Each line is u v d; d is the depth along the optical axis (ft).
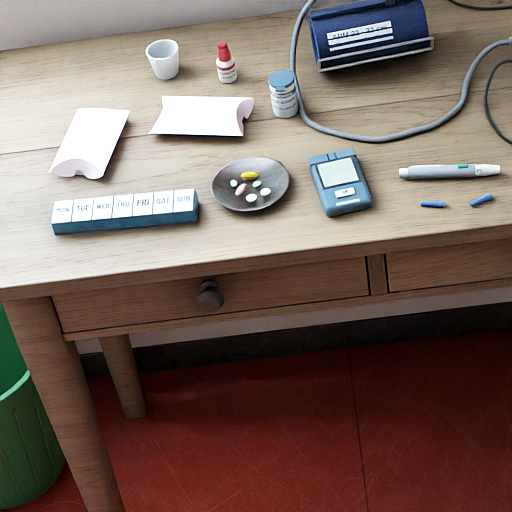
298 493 7.636
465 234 5.434
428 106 5.928
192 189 5.655
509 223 5.409
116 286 5.543
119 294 5.747
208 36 6.451
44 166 5.980
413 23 5.976
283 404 8.063
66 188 5.867
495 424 7.780
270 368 8.256
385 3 5.991
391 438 7.805
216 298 5.643
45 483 7.785
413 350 8.211
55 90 6.324
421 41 5.969
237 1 6.578
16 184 5.924
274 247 5.480
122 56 6.431
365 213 5.543
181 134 6.008
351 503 7.549
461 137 5.772
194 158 5.893
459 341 8.213
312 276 5.726
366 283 5.770
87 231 5.675
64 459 7.942
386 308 8.087
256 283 5.739
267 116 6.016
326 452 7.797
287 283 5.748
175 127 5.950
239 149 5.895
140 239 5.605
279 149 5.863
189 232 5.596
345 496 7.584
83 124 5.999
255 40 6.386
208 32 6.472
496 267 5.740
